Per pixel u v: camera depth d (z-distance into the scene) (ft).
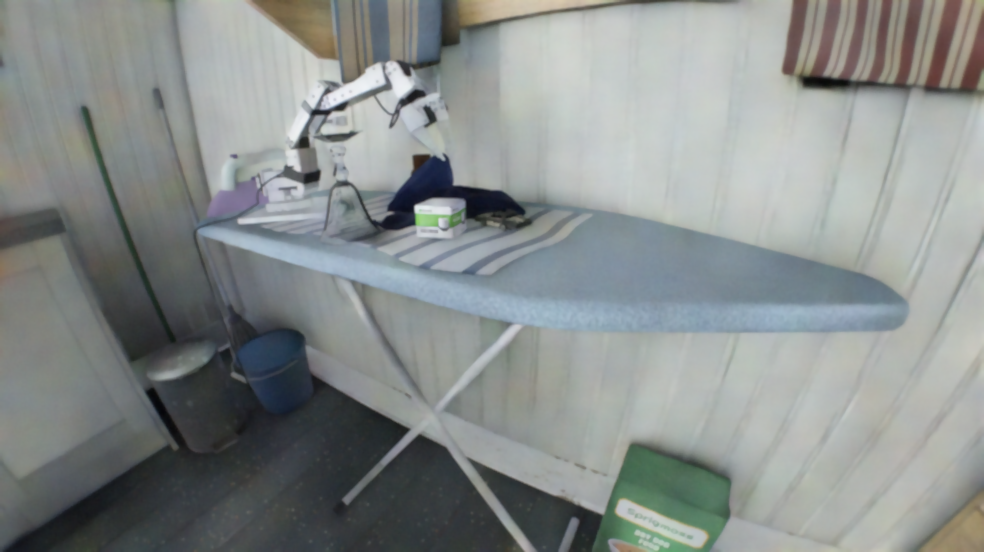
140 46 3.583
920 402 1.438
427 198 1.571
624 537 2.268
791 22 1.100
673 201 1.832
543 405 2.882
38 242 2.168
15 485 2.055
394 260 1.226
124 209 3.883
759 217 1.627
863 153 1.282
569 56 1.814
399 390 3.929
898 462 1.578
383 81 1.566
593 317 0.906
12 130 2.641
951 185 1.124
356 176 3.012
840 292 0.894
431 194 1.558
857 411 1.638
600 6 1.608
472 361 3.114
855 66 1.081
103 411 2.764
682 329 0.894
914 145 1.159
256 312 5.484
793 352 1.745
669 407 2.290
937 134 1.097
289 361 3.948
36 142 2.873
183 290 4.793
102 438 2.742
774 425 1.935
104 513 2.590
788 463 1.958
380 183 2.893
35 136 2.851
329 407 4.320
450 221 1.394
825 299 0.858
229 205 2.393
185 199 4.601
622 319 0.897
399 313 3.389
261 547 2.570
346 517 2.928
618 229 1.537
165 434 3.328
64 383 2.448
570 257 1.215
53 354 2.359
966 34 0.851
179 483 3.053
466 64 2.130
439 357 3.327
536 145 2.115
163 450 3.420
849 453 1.726
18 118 2.666
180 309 4.786
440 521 2.935
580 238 1.417
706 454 2.261
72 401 2.512
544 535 2.786
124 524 2.536
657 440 2.435
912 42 0.985
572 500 3.072
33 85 2.714
